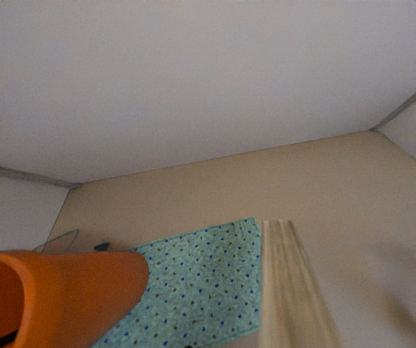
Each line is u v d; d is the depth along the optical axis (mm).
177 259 400
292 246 142
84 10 185
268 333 78
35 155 376
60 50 213
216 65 284
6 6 169
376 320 334
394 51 354
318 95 429
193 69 280
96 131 354
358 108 544
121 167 517
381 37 314
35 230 415
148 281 372
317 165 604
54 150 376
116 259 319
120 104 308
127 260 340
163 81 287
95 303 231
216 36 242
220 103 369
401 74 434
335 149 660
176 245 421
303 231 449
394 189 538
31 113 281
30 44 200
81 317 209
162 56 249
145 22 208
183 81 296
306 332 74
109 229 450
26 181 431
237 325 326
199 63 273
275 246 144
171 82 292
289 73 339
